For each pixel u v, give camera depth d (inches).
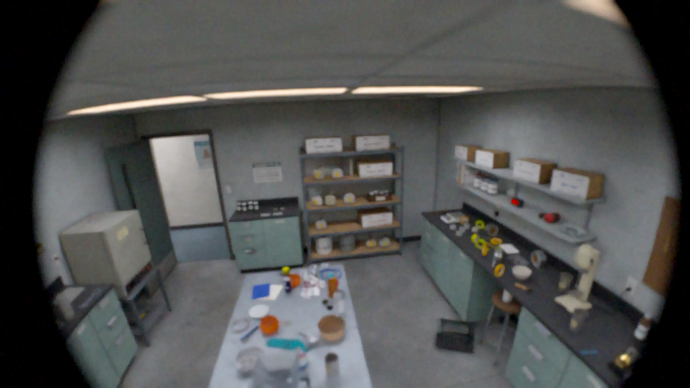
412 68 51.02
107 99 62.12
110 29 17.57
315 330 73.71
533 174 91.76
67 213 95.60
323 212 181.99
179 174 219.36
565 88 83.60
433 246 141.69
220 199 168.11
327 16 21.47
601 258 75.91
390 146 173.42
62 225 92.12
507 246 110.88
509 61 41.59
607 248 73.80
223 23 21.04
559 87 84.85
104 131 121.77
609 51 28.95
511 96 110.01
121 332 92.08
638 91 59.44
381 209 180.55
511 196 116.35
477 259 102.77
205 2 16.47
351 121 168.06
